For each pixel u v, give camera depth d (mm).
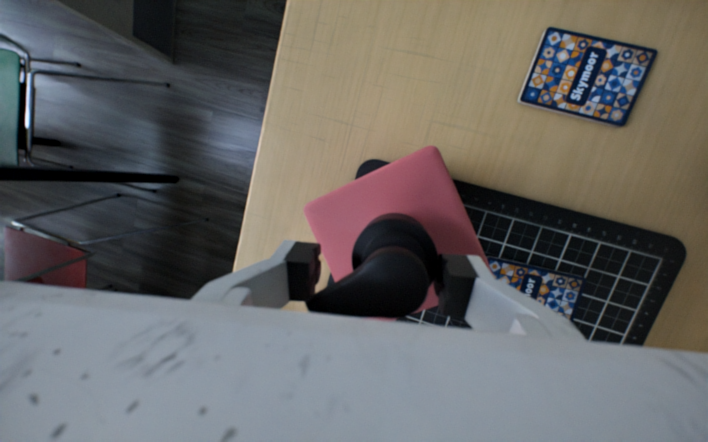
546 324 63
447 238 121
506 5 220
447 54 231
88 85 1322
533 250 236
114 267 1432
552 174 229
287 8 249
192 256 1344
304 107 257
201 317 51
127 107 1301
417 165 121
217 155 1254
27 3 1322
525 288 237
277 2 1123
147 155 1315
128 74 1279
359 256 99
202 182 1284
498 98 229
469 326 254
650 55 204
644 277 224
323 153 260
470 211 241
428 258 95
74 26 1295
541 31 218
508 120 230
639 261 223
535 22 218
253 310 54
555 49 214
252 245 285
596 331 236
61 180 846
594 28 212
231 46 1179
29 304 52
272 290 85
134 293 1431
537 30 218
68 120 1366
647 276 224
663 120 212
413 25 233
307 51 250
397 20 235
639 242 222
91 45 1292
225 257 1313
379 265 73
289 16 249
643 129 215
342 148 256
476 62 228
